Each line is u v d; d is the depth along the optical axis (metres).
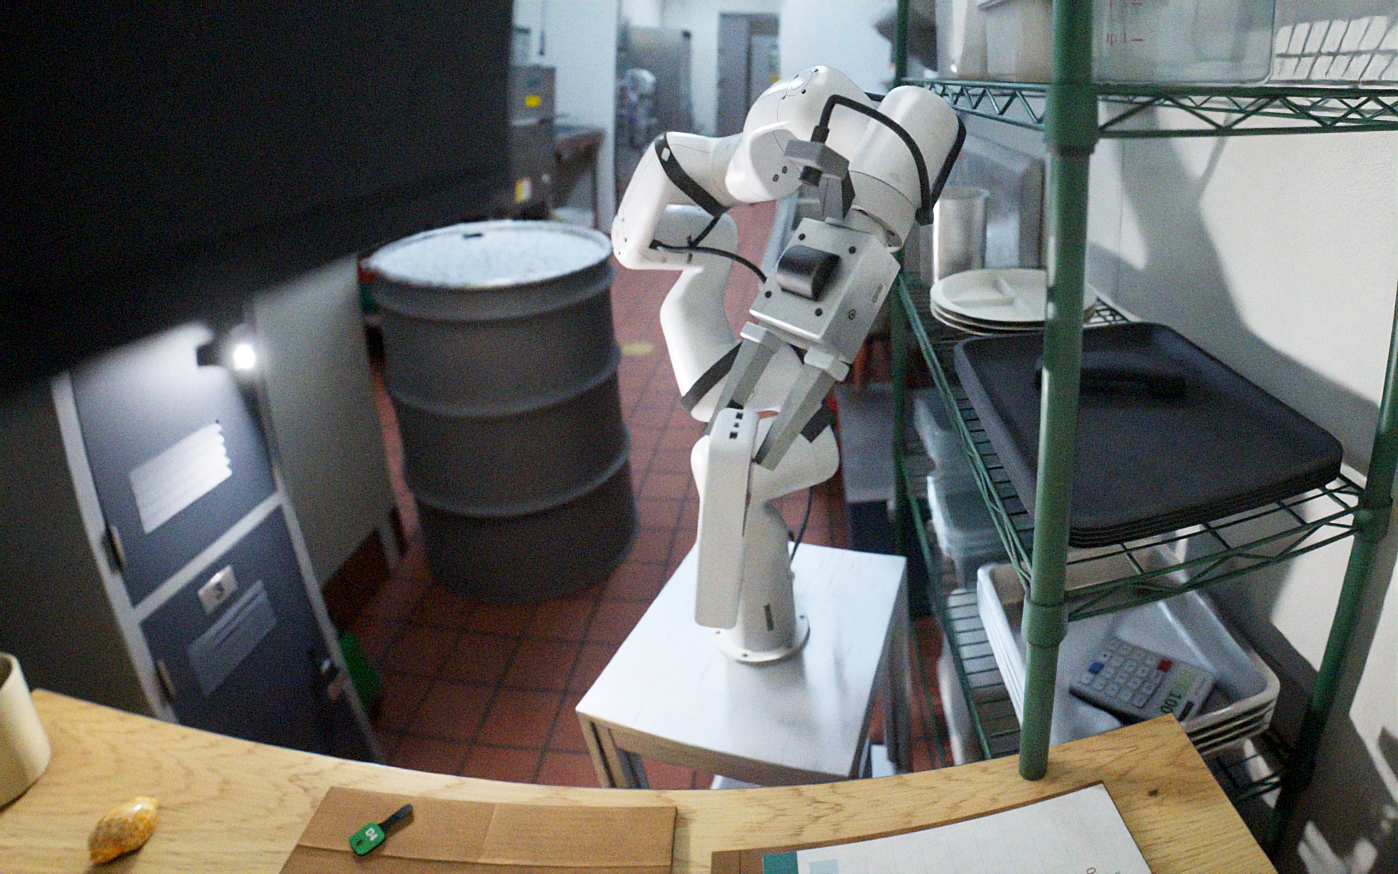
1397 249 0.527
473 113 0.155
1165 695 0.536
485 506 1.112
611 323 1.521
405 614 0.963
